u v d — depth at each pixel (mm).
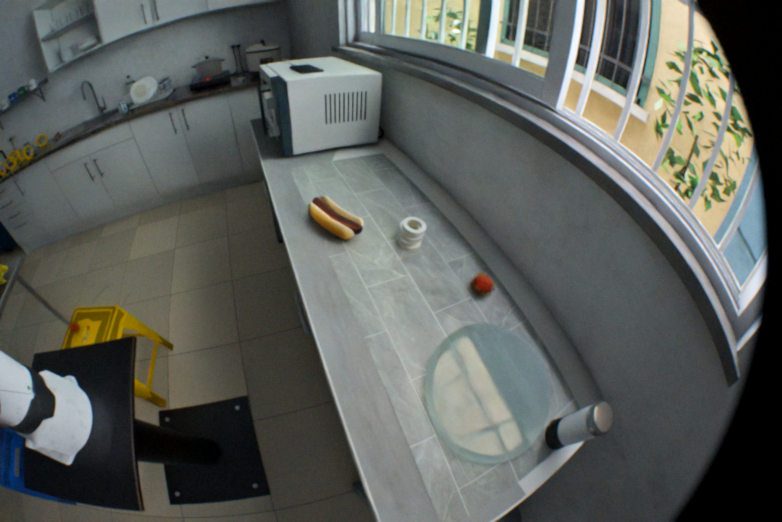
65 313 1377
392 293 479
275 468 848
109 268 1652
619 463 158
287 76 713
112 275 1604
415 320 437
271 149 919
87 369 400
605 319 275
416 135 761
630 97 198
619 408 209
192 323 1339
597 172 243
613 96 703
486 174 532
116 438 315
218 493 754
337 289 496
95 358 419
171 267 1628
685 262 105
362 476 276
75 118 1694
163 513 665
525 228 454
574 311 348
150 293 1487
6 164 1289
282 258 1628
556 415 270
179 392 1075
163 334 1292
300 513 711
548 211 386
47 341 1215
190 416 986
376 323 440
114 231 1946
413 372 374
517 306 427
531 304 426
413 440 302
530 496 383
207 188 2149
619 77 627
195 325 1331
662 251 147
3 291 618
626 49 479
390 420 328
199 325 1330
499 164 484
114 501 234
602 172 234
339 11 932
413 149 801
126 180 1791
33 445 217
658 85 381
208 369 1160
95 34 1274
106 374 397
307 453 889
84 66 1432
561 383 304
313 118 773
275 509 724
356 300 475
